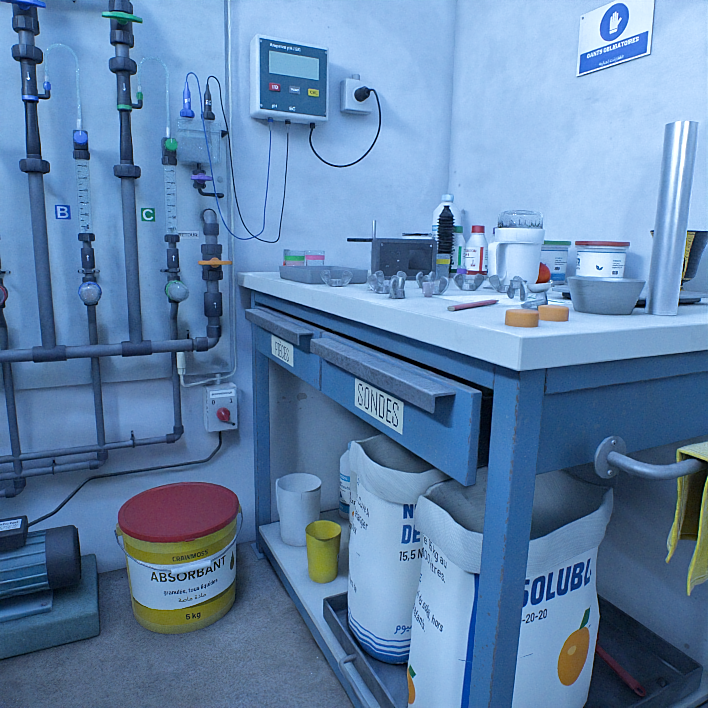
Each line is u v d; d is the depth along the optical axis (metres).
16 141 1.241
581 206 1.317
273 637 1.290
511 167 1.525
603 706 0.963
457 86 1.715
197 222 1.456
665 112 1.104
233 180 1.438
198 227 1.459
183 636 1.283
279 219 1.566
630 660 1.075
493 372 0.613
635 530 1.238
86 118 1.296
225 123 1.403
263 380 1.539
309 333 1.049
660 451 1.170
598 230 1.278
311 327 1.071
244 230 1.527
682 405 0.796
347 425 1.793
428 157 1.744
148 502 1.385
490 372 0.617
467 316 0.663
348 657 1.040
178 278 1.390
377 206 1.696
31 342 1.332
